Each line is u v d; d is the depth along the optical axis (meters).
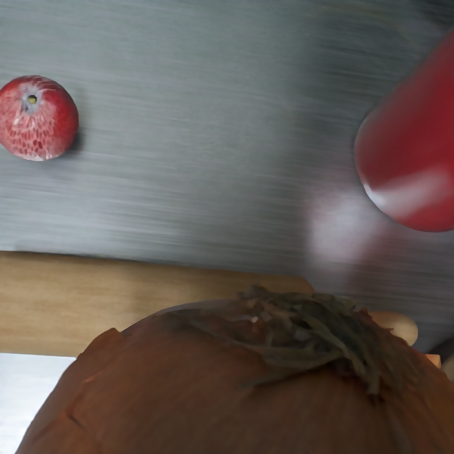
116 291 0.206
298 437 0.056
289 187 0.271
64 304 0.202
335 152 0.279
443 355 0.248
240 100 0.276
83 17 0.271
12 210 0.246
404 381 0.068
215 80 0.276
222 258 0.258
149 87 0.269
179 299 0.209
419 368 0.075
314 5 0.295
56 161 0.254
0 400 0.230
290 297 0.077
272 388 0.060
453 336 0.269
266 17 0.288
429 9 0.306
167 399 0.060
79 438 0.061
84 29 0.270
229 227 0.261
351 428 0.058
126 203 0.256
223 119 0.272
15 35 0.264
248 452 0.054
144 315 0.206
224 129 0.271
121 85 0.267
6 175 0.249
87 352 0.075
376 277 0.268
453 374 0.239
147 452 0.056
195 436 0.056
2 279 0.201
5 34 0.263
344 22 0.295
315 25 0.292
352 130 0.283
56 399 0.070
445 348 0.255
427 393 0.070
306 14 0.293
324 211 0.271
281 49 0.286
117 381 0.065
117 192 0.256
